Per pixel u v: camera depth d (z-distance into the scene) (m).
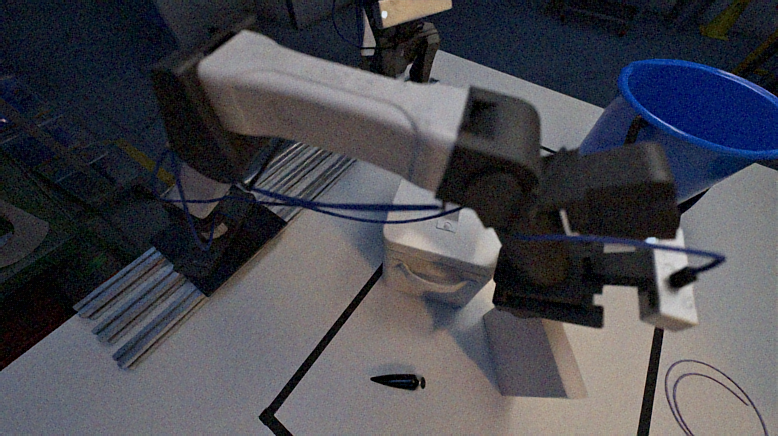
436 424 0.422
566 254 0.248
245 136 0.250
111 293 0.492
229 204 0.583
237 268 0.516
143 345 0.445
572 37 2.820
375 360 0.469
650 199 0.170
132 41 2.547
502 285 0.297
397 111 0.176
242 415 0.422
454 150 0.166
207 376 0.450
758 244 0.616
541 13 3.131
